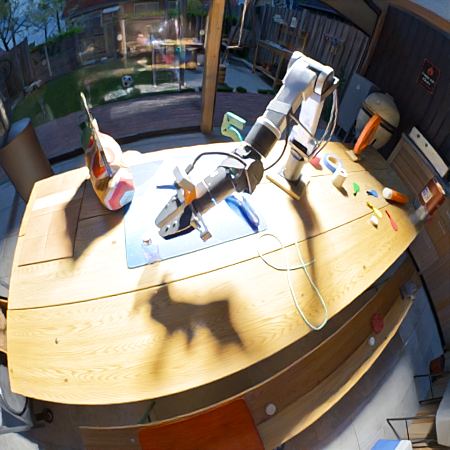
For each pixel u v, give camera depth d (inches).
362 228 24.22
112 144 18.58
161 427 15.60
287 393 20.66
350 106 85.36
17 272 13.00
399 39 47.32
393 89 65.86
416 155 52.11
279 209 23.59
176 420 16.98
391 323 27.13
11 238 40.82
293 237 21.44
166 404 30.06
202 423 16.75
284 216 23.06
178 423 16.32
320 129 113.95
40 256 14.80
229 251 19.33
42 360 9.58
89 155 17.26
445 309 38.25
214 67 63.83
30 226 16.29
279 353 39.37
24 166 34.62
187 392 32.35
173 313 15.13
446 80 30.55
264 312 16.23
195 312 15.48
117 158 17.44
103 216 19.29
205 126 83.70
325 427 28.06
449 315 35.15
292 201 24.79
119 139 73.71
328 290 18.11
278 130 13.16
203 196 13.82
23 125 30.88
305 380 21.77
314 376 22.10
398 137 72.47
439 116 43.10
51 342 10.89
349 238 22.69
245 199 21.81
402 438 17.58
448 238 40.04
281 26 135.19
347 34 80.04
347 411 29.89
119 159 17.66
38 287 13.15
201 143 80.91
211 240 19.61
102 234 18.05
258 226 21.46
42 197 18.93
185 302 15.84
